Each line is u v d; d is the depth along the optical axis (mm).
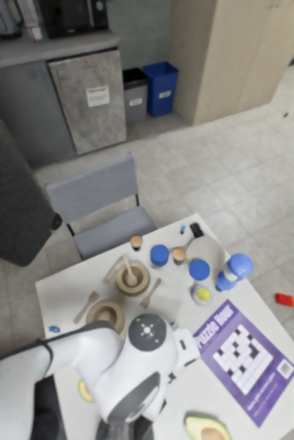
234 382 645
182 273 830
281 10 1964
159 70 2506
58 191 997
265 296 1515
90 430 590
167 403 622
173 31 2260
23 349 321
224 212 1901
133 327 389
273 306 1479
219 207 1930
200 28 1925
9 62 1453
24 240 1458
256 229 1809
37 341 346
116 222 1263
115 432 486
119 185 1158
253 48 2129
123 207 1922
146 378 365
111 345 408
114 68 1765
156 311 756
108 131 2173
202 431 566
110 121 2101
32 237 1523
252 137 2468
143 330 379
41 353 330
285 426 597
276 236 1774
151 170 2172
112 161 1059
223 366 666
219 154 2309
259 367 665
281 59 2387
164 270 836
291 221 1855
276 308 1472
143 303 763
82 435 585
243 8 1804
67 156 2275
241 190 2039
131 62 2369
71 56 1615
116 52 1686
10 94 1620
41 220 1543
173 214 1885
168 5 2130
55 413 1164
